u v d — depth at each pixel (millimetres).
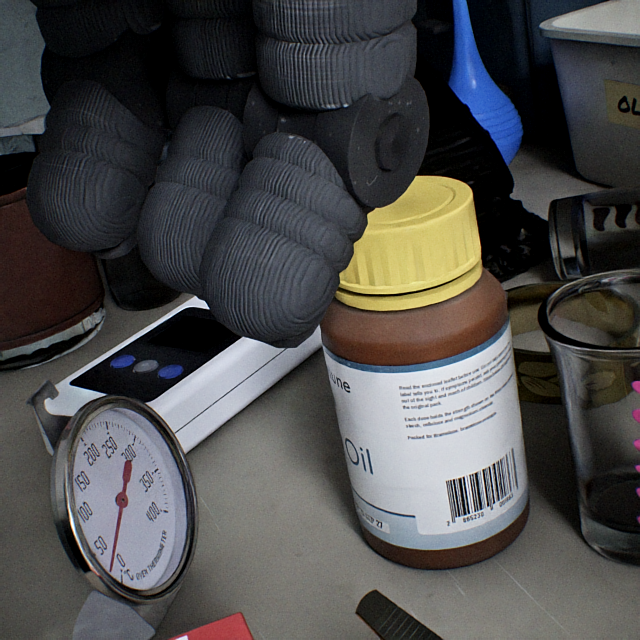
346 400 292
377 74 97
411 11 99
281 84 98
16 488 393
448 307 275
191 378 390
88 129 119
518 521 308
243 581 318
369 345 276
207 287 101
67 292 488
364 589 305
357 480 307
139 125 122
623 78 518
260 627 298
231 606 309
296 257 99
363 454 297
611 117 538
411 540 301
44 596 329
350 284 278
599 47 524
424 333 272
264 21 97
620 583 288
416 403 279
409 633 227
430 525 296
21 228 464
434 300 273
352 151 98
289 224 98
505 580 297
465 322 275
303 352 438
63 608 322
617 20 587
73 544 273
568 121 573
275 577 317
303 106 99
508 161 604
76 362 487
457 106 458
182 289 116
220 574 323
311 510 345
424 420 281
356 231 104
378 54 96
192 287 115
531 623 280
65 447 281
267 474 370
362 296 278
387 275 270
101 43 119
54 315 484
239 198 101
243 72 112
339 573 313
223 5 109
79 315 495
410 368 275
